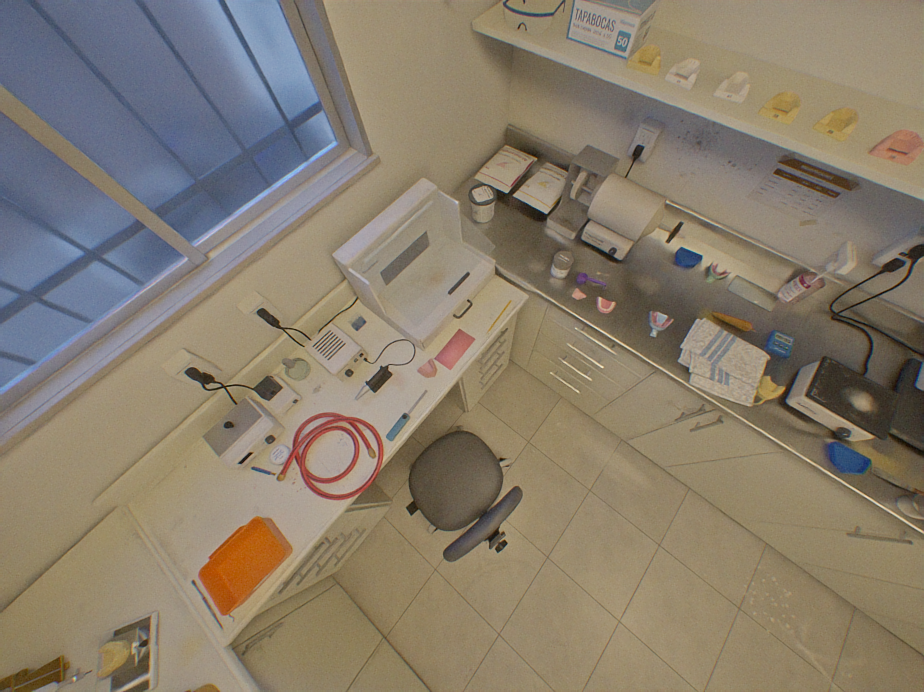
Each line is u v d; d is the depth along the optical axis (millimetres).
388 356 1172
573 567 1608
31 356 703
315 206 936
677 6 870
